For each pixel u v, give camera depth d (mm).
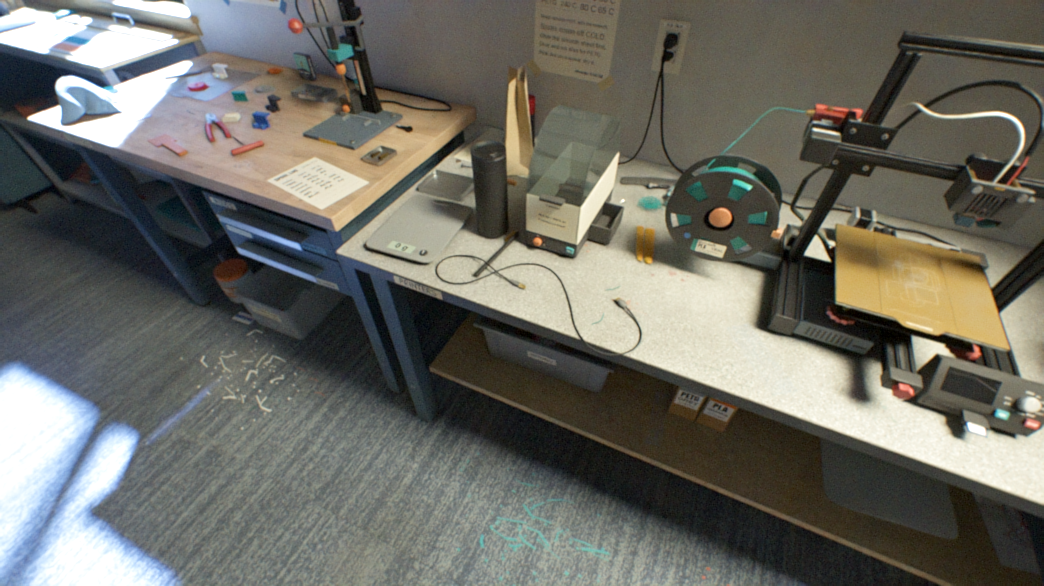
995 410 697
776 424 1297
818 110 776
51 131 1338
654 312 896
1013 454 697
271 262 1316
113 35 1723
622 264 993
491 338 1373
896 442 710
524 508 1399
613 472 1479
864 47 939
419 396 1461
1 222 2372
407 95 1483
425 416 1556
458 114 1388
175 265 1791
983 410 705
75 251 2217
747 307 907
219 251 1951
